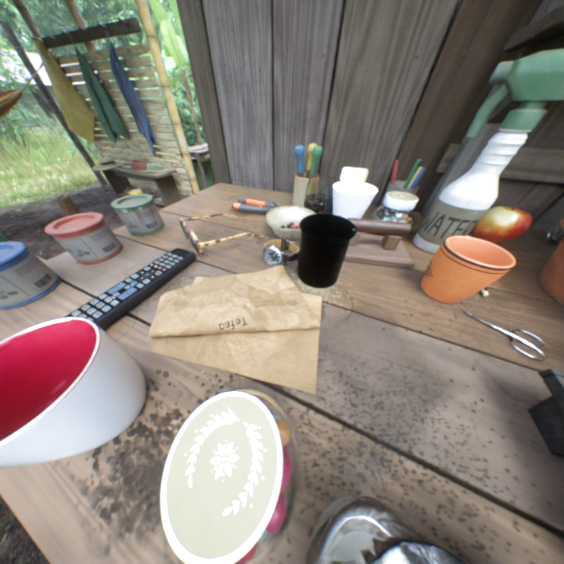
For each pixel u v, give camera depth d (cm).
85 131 244.2
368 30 38.4
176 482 8.8
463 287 24.5
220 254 37.5
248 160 66.4
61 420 10.5
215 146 67.6
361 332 24.4
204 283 29.1
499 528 13.0
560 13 22.1
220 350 22.1
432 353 22.3
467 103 39.2
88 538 12.6
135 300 26.5
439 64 37.5
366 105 45.4
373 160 51.8
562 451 15.1
